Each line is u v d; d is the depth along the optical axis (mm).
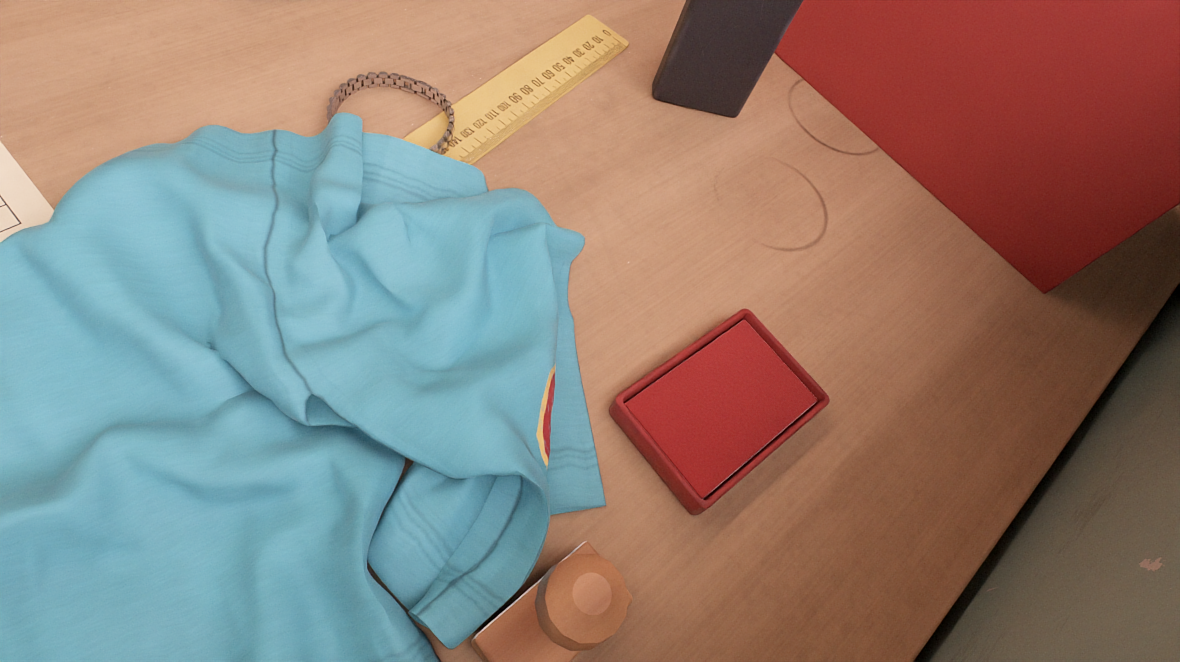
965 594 337
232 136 329
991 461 351
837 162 437
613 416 310
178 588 239
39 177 304
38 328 261
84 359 267
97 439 238
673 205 386
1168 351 406
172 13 368
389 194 334
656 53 447
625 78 428
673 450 300
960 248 424
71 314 267
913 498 330
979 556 323
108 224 275
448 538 264
